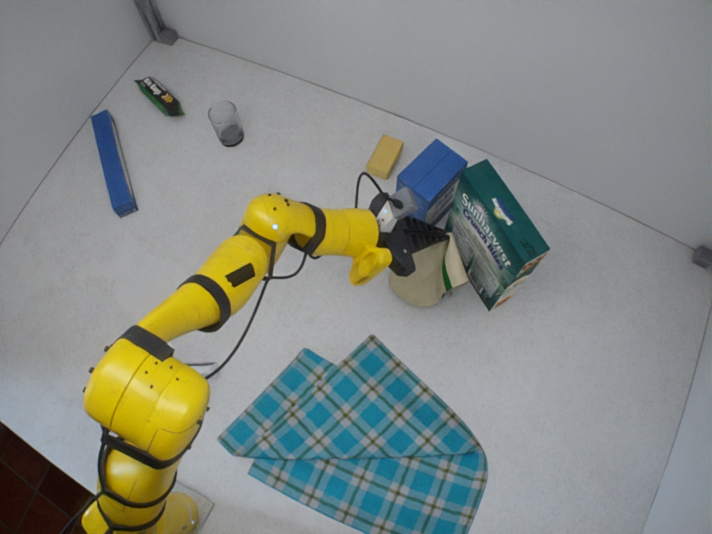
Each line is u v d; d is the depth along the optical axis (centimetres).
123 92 140.6
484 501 102.2
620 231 122.1
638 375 110.0
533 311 115.9
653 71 83.8
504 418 108.0
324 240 76.4
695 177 99.8
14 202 124.5
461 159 107.9
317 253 77.9
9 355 114.6
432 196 105.0
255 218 69.6
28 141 120.6
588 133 106.5
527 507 101.3
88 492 173.0
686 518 84.5
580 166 117.0
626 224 122.8
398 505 102.3
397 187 110.6
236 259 62.7
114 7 126.6
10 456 177.2
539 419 107.6
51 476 174.8
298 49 128.4
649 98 89.5
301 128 134.0
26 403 110.5
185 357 114.1
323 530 101.0
